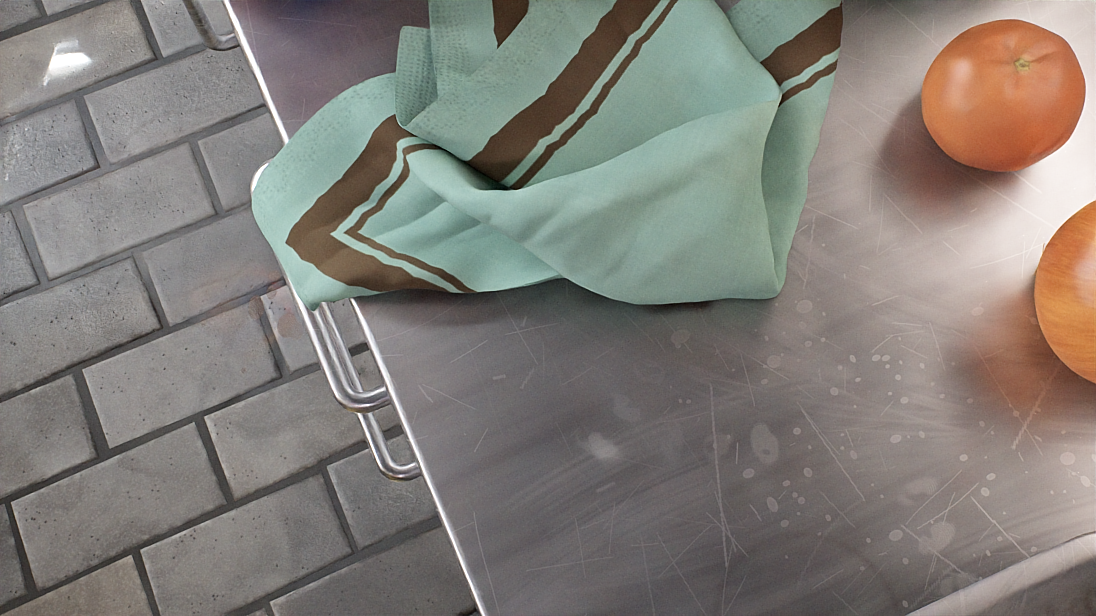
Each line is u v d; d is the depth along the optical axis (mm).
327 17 617
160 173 1558
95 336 1492
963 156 565
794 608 528
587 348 563
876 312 568
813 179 589
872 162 591
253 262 1522
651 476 545
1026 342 563
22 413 1464
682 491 543
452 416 554
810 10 600
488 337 565
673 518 539
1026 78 546
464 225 578
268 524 1422
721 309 569
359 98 599
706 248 541
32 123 1580
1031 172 589
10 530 1425
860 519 539
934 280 573
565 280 573
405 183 587
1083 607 525
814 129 585
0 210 1546
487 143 565
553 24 610
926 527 538
